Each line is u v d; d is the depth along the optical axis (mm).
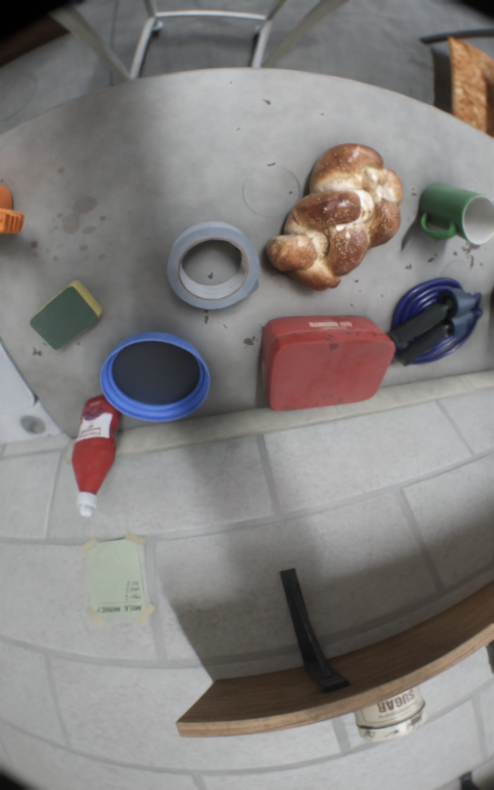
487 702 158
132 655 278
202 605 348
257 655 295
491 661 174
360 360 424
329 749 166
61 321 311
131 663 268
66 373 407
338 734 188
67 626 290
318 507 463
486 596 252
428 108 179
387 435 561
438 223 299
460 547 383
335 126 216
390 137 226
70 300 295
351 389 472
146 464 522
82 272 299
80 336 368
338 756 153
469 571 349
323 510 458
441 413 599
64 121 137
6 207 176
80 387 437
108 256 295
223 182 262
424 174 269
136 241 292
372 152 212
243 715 128
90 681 228
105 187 227
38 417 506
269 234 326
